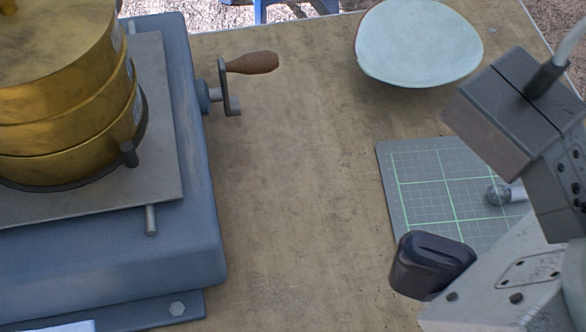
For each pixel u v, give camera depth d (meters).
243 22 1.973
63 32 0.459
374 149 0.690
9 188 0.538
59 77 0.449
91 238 0.525
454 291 0.315
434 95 0.735
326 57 0.769
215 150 0.688
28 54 0.447
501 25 0.804
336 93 0.736
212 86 0.741
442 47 0.738
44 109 0.462
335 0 1.879
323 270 0.607
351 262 0.612
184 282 0.564
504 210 0.643
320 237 0.628
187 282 0.566
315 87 0.741
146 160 0.556
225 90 0.651
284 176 0.669
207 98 0.649
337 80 0.748
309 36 0.790
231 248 0.620
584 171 0.258
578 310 0.254
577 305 0.253
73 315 0.571
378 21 0.746
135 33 0.654
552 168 0.249
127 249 0.519
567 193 0.253
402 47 0.748
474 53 0.710
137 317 0.570
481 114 0.250
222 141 0.695
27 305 0.539
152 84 0.607
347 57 0.769
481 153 0.262
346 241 0.625
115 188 0.539
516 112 0.251
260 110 0.721
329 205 0.649
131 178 0.545
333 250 0.619
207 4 2.019
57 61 0.444
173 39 0.659
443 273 0.353
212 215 0.541
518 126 0.248
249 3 2.023
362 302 0.589
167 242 0.523
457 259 0.351
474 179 0.664
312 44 0.782
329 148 0.690
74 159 0.516
